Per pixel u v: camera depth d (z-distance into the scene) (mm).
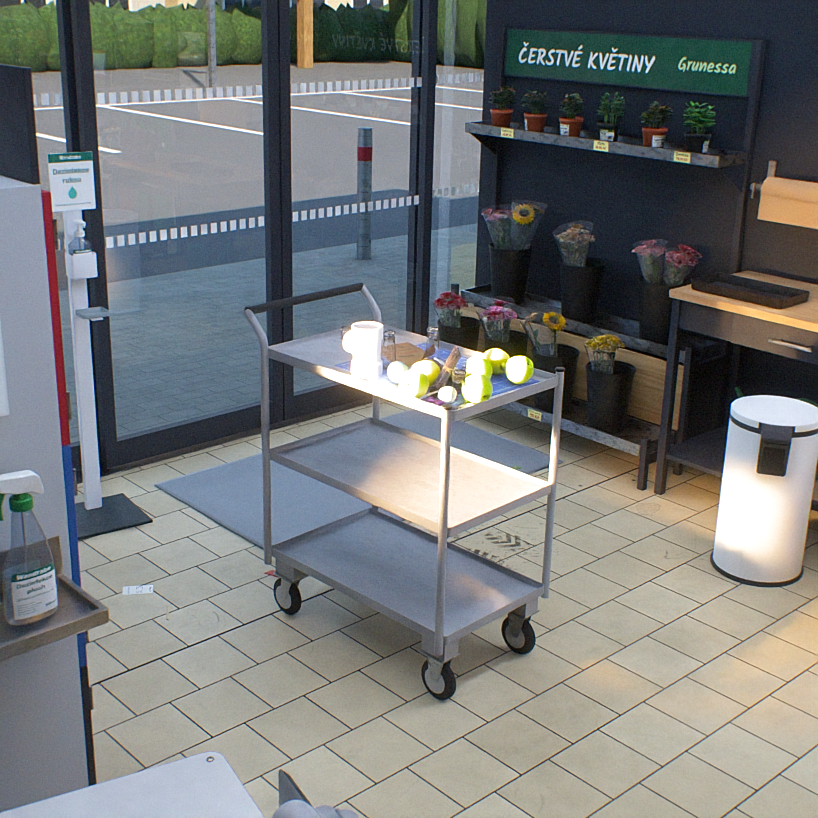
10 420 1985
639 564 4260
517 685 3510
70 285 4286
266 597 3982
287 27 4993
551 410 5251
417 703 3412
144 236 4813
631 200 5278
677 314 4592
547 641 3748
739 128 4808
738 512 4087
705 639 3778
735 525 4108
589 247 5510
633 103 5162
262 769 3114
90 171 4198
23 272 1932
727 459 4115
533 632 3620
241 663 3595
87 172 4193
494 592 3584
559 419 3425
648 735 3287
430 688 3432
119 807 1621
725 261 4986
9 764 2162
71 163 4152
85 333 4365
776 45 4614
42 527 2080
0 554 2032
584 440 5414
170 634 3746
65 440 2069
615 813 2974
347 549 3837
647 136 4924
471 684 3510
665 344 5077
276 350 3612
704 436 4980
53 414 2036
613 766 3153
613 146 4992
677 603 3995
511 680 3534
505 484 3521
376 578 3654
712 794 3051
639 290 5075
